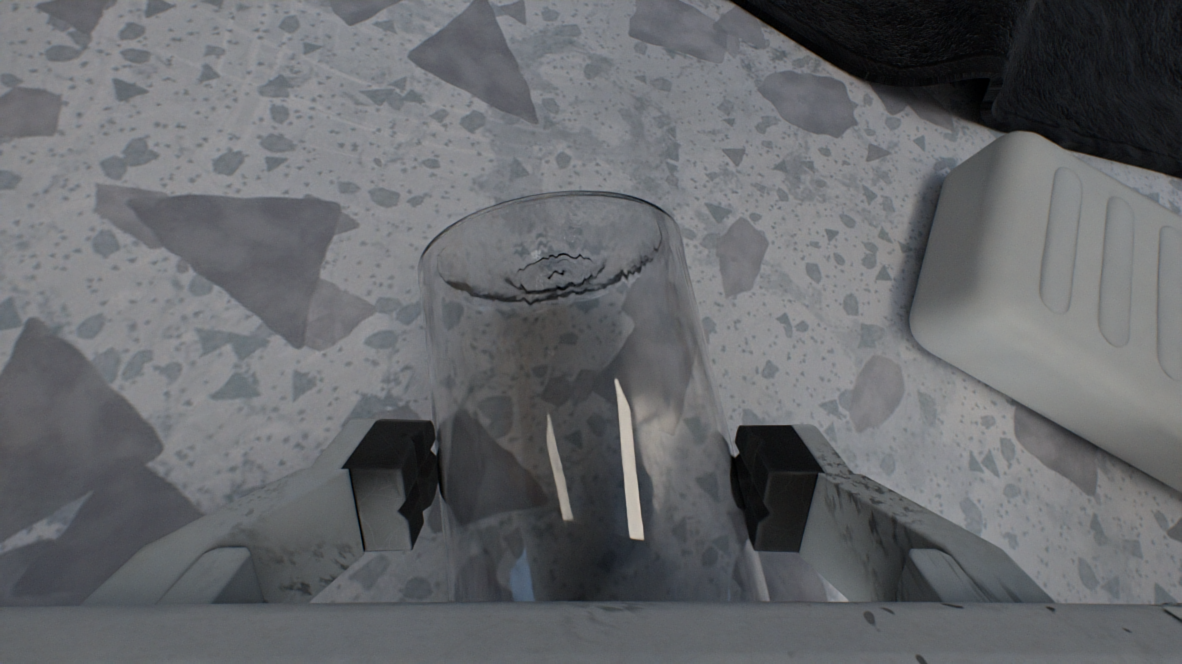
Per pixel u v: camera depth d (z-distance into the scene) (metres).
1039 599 0.059
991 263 0.156
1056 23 0.234
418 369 0.140
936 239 0.185
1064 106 0.238
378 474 0.079
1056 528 0.168
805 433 0.092
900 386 0.173
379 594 0.121
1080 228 0.168
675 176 0.182
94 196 0.137
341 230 0.148
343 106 0.162
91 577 0.111
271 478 0.124
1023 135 0.179
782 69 0.212
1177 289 0.167
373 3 0.178
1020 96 0.232
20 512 0.112
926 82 0.206
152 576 0.057
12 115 0.139
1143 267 0.168
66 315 0.126
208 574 0.058
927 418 0.171
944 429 0.171
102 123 0.144
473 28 0.184
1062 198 0.170
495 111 0.174
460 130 0.168
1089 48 0.241
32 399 0.119
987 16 0.194
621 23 0.201
